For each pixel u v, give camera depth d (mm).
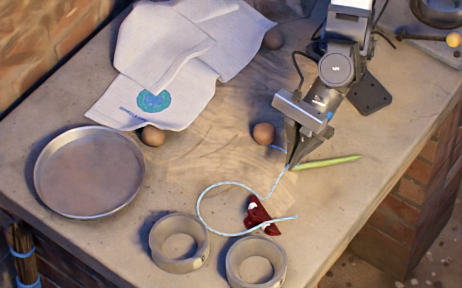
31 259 1900
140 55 1953
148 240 1705
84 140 1835
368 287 2587
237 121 1858
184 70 1921
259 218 1701
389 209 2398
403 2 2020
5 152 1825
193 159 1808
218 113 1871
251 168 1793
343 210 1735
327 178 1777
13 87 1897
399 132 1836
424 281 2594
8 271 2206
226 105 1882
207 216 1733
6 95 1887
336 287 2590
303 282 1650
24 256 1872
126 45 1950
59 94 1908
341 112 1868
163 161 1806
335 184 1769
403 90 1898
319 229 1712
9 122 1868
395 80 1913
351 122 1853
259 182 1774
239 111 1873
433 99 1883
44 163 1802
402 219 2394
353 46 1601
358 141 1826
